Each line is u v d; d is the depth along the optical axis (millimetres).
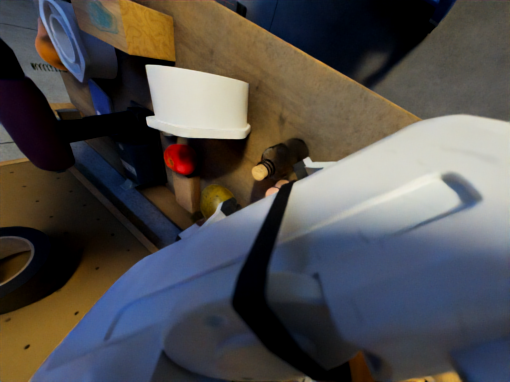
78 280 306
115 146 545
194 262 81
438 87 713
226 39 233
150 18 239
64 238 338
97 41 332
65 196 389
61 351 69
